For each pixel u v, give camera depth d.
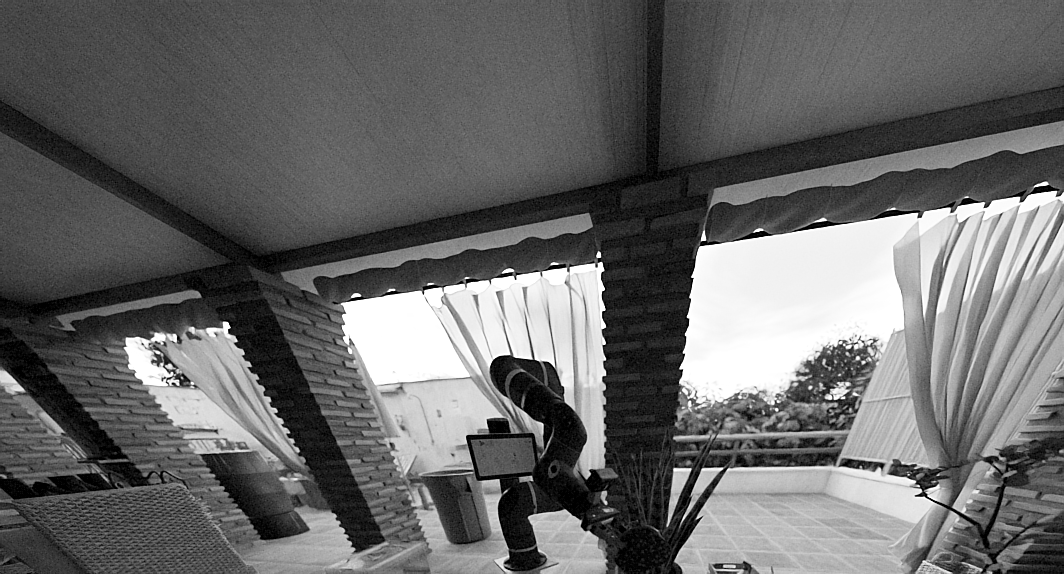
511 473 1.007
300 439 1.926
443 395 6.146
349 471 1.971
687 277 1.161
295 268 1.601
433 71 0.878
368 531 2.262
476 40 0.817
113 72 0.880
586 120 0.994
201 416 6.131
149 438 2.421
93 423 2.203
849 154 1.057
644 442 1.513
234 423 6.626
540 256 1.388
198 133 1.031
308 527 3.638
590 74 0.884
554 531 3.240
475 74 0.884
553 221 1.368
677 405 1.399
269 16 0.776
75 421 2.209
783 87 0.913
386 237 1.424
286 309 1.574
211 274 1.442
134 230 1.416
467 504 2.777
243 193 1.239
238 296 1.489
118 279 1.745
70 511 0.985
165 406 5.667
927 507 2.934
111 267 1.651
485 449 0.931
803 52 0.840
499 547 2.821
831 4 0.757
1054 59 0.853
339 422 1.873
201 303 1.781
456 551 2.761
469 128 1.016
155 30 0.800
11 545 0.938
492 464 0.962
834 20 0.783
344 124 1.005
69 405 2.152
